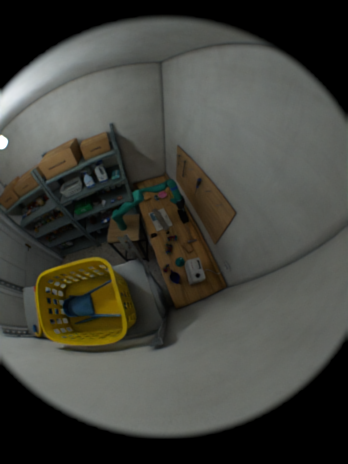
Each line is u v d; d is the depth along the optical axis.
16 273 1.008
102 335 0.368
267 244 0.613
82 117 0.962
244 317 0.251
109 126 1.208
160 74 0.794
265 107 0.293
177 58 0.458
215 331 0.256
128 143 1.503
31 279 1.287
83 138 1.188
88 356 0.225
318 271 0.158
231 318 0.297
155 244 1.556
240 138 0.539
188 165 1.247
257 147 0.467
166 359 0.183
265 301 0.266
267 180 0.496
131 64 0.599
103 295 0.473
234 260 1.006
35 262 1.538
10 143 0.590
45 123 0.757
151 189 1.143
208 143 0.825
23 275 1.146
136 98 1.012
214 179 0.948
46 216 1.653
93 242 2.445
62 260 2.334
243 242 0.837
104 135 1.115
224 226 1.005
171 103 0.997
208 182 1.021
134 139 1.483
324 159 0.172
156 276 2.223
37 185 1.045
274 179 0.453
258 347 0.102
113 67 0.570
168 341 0.305
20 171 0.978
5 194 0.799
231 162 0.697
